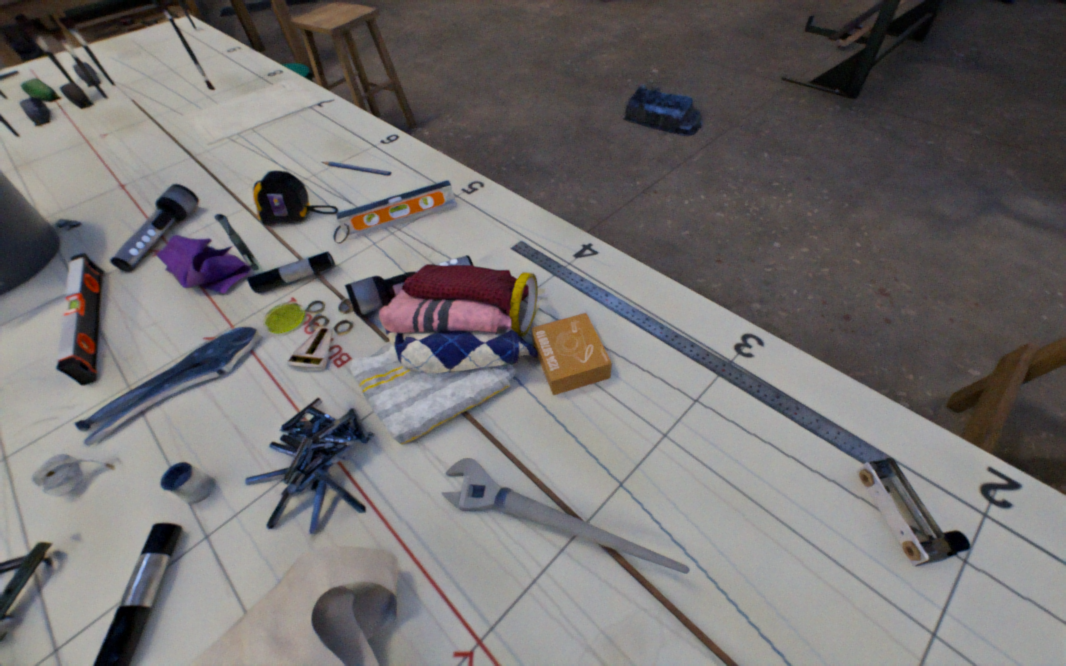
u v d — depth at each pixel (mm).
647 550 463
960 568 469
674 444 569
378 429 606
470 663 443
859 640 437
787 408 590
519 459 569
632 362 649
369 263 812
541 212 874
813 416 581
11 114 1288
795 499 520
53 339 741
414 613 472
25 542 540
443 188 866
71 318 704
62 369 650
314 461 546
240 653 439
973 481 522
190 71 1409
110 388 673
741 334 669
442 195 877
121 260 814
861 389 602
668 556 491
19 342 741
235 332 707
